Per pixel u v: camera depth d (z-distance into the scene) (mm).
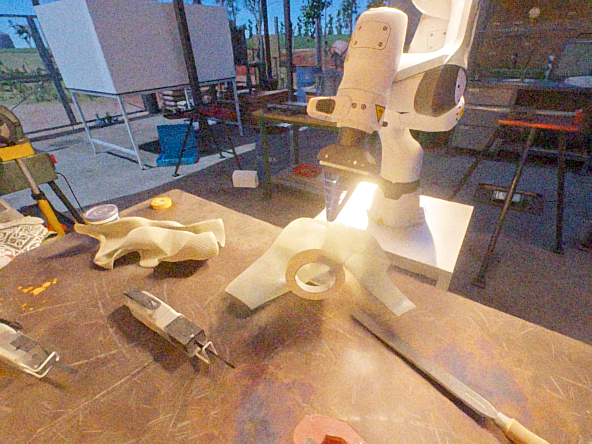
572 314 1613
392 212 871
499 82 3242
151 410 421
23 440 393
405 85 494
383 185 856
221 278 652
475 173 3292
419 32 721
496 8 3366
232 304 586
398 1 3900
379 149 4094
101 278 664
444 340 504
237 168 3628
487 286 1811
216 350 500
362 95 455
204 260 708
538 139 3496
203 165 3751
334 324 539
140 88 3354
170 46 3494
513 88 3154
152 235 697
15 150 1376
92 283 650
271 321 548
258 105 4965
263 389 442
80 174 3604
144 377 463
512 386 435
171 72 3591
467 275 1898
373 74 452
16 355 459
